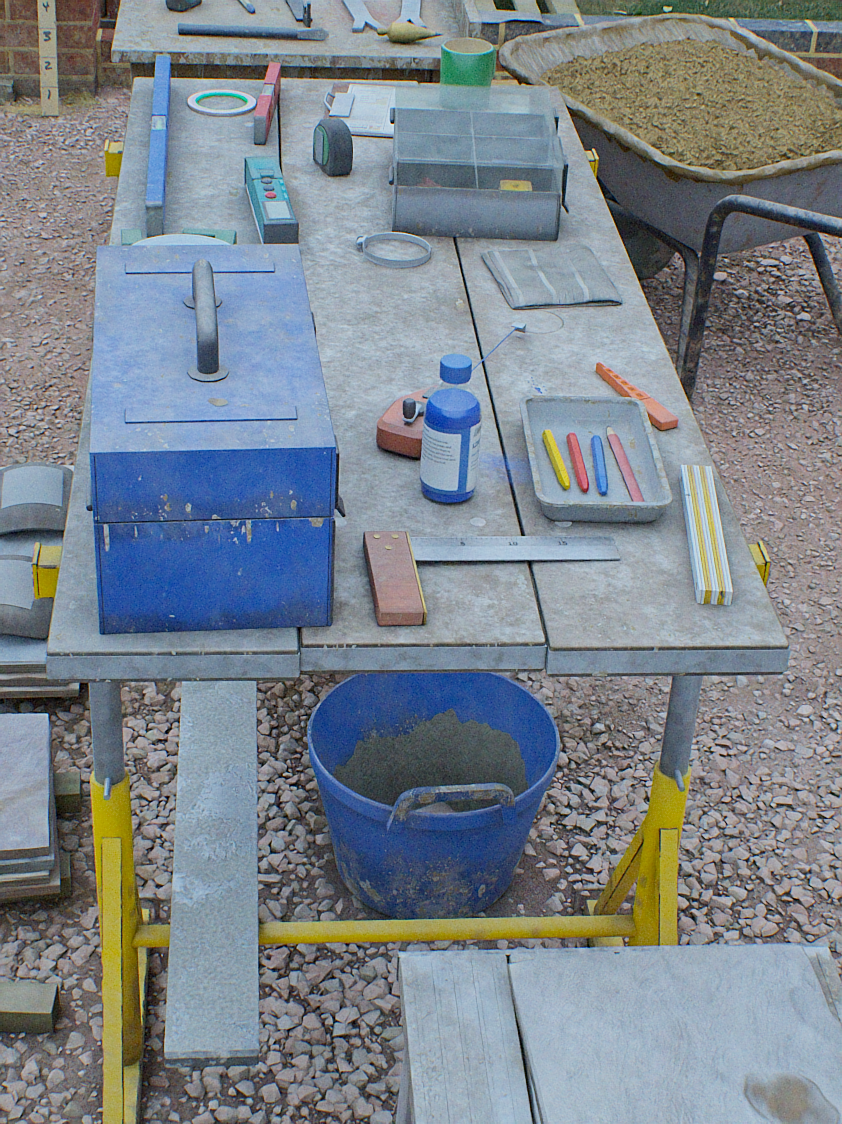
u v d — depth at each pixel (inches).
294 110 111.96
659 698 116.19
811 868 103.65
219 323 70.52
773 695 117.16
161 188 95.33
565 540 72.53
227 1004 79.57
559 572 70.89
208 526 64.17
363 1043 91.63
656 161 140.13
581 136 150.60
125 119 196.74
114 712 76.70
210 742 94.33
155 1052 90.25
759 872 103.09
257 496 63.77
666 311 163.65
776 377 153.77
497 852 95.79
